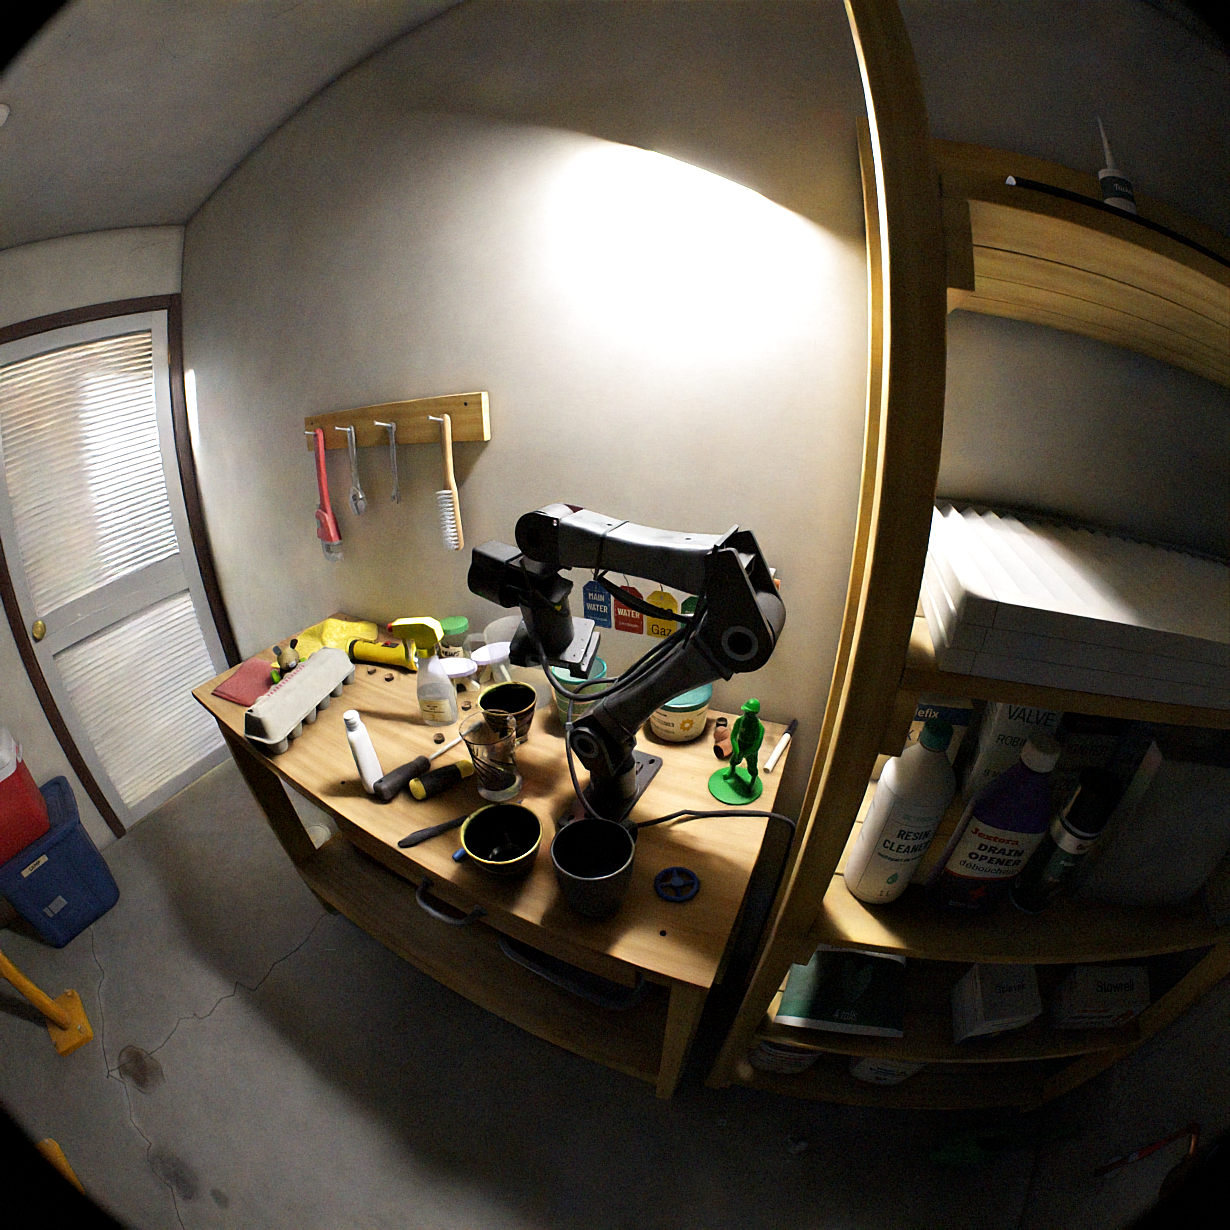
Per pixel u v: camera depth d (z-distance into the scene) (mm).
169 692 1545
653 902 524
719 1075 748
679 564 493
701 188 582
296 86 646
